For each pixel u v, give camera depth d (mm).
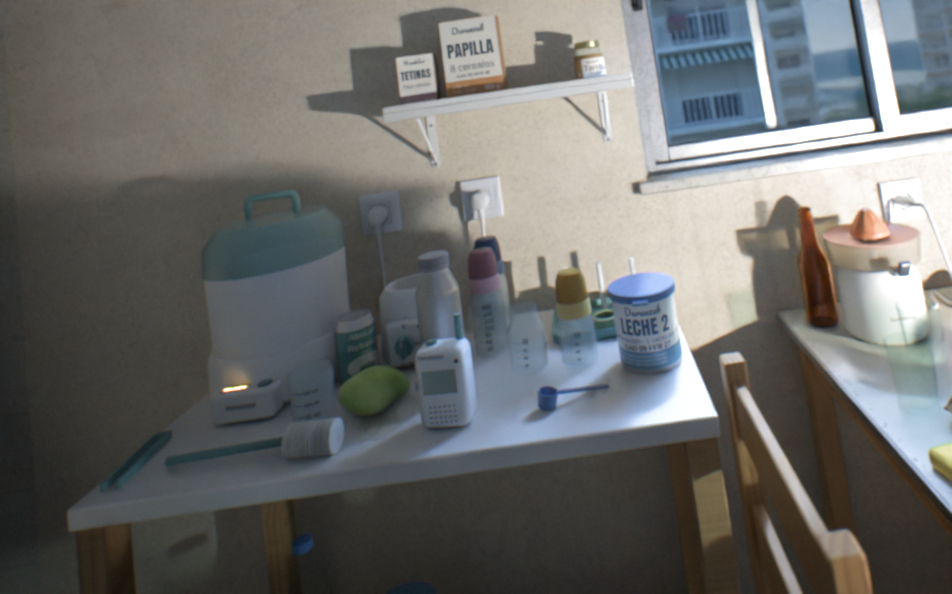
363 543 1223
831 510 1151
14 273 1270
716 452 769
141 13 1311
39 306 1264
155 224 1275
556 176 1277
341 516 1227
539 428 796
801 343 1104
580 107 1288
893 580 1210
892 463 877
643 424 771
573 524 1223
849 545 490
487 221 1271
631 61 1355
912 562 1213
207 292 1001
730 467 1229
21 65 1304
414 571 1218
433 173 1279
